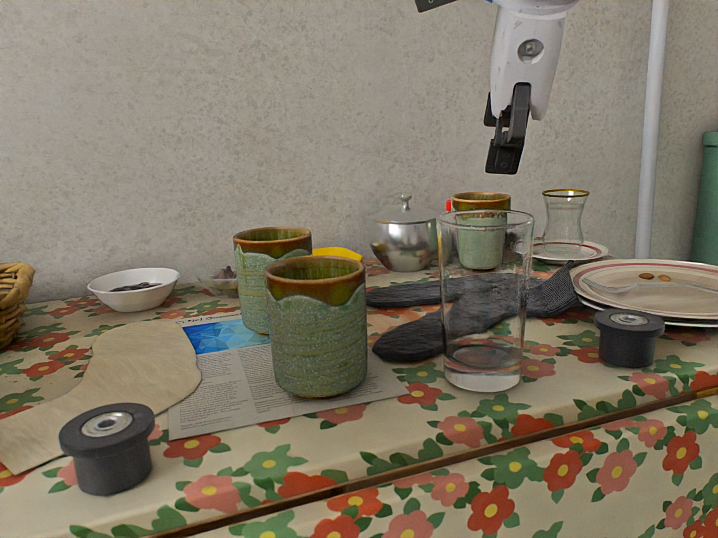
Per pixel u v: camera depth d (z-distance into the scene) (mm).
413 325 536
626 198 961
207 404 419
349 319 397
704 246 1008
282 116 730
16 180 645
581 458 390
